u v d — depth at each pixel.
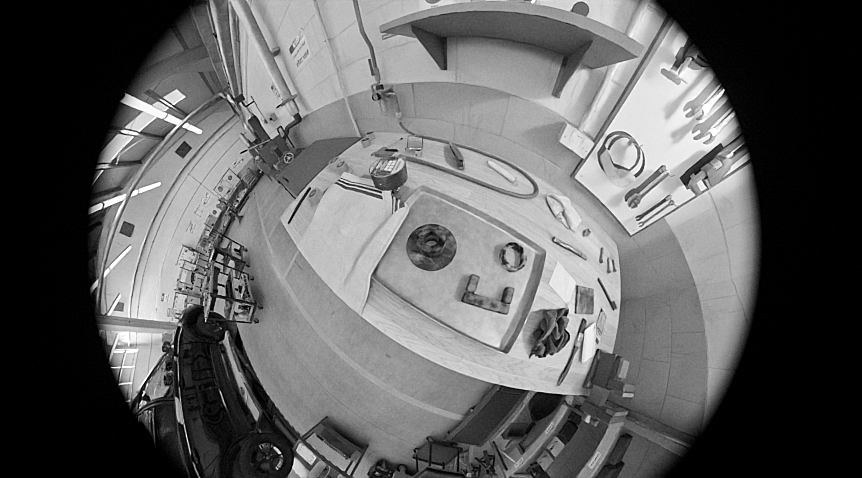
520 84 0.184
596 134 0.134
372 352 0.963
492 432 0.402
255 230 1.768
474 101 0.335
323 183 0.508
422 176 0.457
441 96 0.369
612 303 0.188
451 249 0.334
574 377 0.137
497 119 0.358
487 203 0.398
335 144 0.712
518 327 0.245
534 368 0.197
